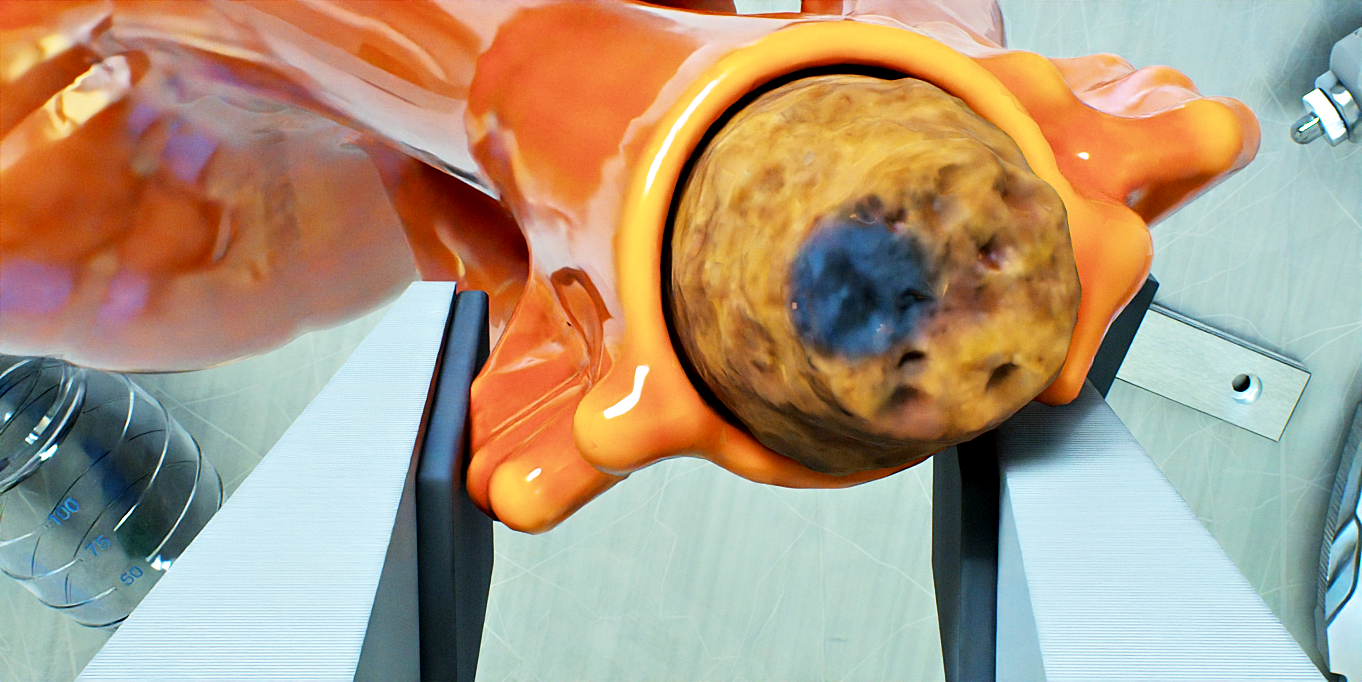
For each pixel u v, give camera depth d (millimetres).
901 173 200
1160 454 727
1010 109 212
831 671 732
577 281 220
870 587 728
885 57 210
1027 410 219
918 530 726
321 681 181
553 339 228
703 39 217
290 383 702
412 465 213
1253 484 732
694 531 720
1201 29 705
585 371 220
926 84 207
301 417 218
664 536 720
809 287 200
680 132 207
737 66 208
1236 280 719
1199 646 184
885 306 201
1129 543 198
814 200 201
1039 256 202
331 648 185
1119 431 215
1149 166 222
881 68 212
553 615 722
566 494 215
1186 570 194
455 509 216
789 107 206
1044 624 187
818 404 203
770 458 212
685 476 717
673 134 207
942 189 201
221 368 700
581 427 207
